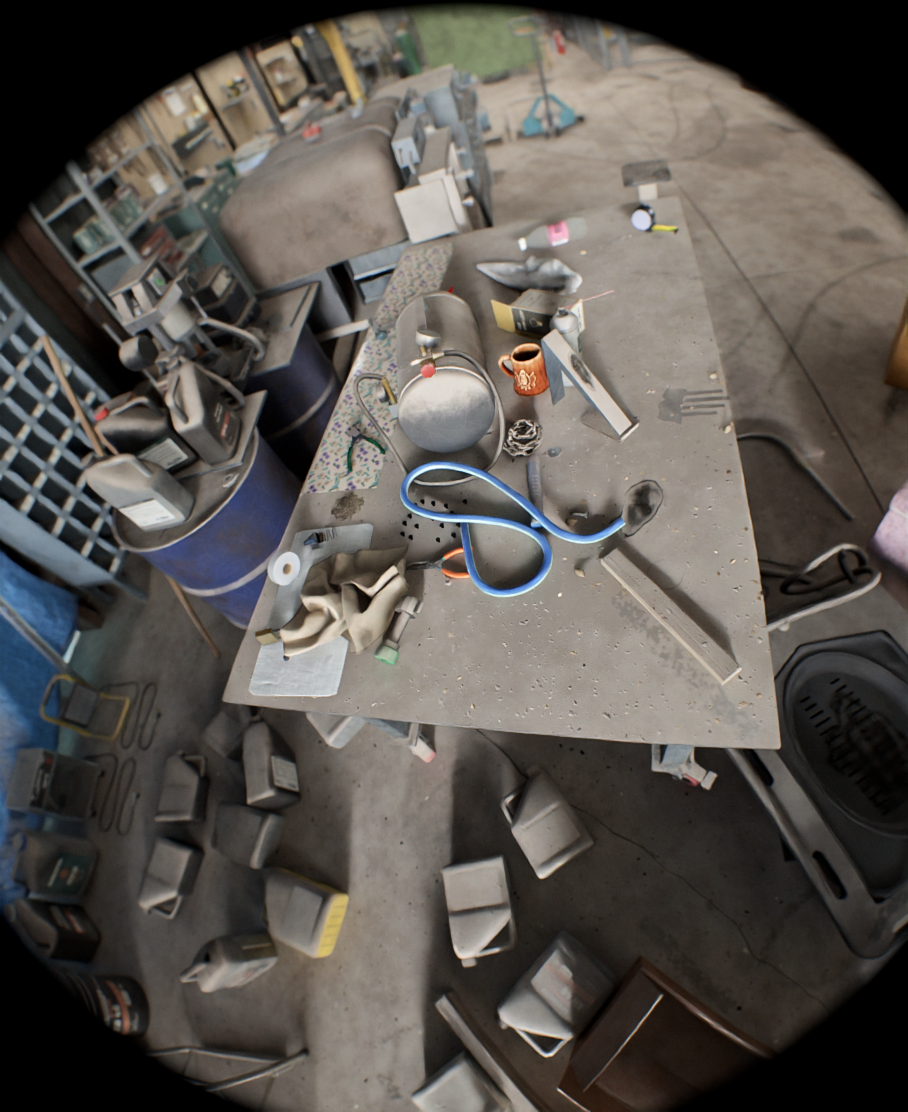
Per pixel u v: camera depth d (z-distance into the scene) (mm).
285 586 1132
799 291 2406
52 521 2168
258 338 1795
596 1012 1222
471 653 916
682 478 980
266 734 1749
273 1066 1169
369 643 982
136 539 1489
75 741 2240
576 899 1388
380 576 1068
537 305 1271
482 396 1048
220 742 1892
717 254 2751
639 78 5136
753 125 3689
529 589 939
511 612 936
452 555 1038
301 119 4389
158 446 1455
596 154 3982
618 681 815
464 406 1044
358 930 1501
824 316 2267
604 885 1387
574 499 1029
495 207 3874
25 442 2141
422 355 987
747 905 1253
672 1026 1149
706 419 1038
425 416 1055
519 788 1535
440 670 917
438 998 1343
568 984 1191
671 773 1435
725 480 949
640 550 925
